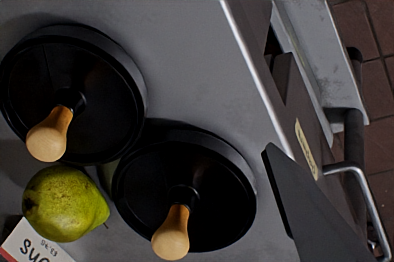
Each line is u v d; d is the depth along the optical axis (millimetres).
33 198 584
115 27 545
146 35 545
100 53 532
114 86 553
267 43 1237
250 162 599
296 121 679
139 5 530
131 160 583
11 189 673
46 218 582
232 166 575
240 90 559
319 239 119
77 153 601
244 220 603
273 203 622
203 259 680
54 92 567
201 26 531
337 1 1458
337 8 1465
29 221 588
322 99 1322
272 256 661
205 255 676
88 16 544
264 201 622
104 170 635
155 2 526
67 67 551
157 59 556
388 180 1704
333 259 112
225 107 571
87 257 710
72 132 589
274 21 1058
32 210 583
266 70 573
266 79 566
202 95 568
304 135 696
